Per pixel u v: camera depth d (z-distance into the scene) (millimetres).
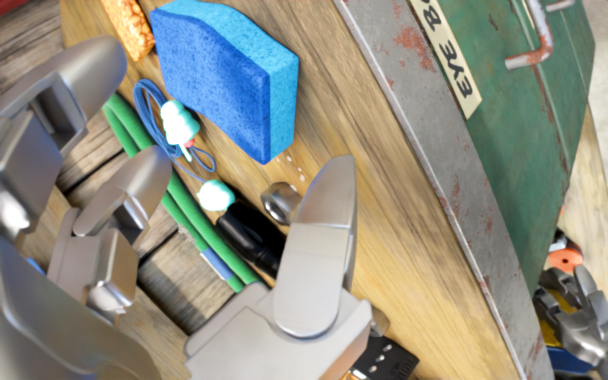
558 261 980
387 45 151
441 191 172
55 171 79
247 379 59
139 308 543
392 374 316
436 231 190
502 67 275
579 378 1354
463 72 226
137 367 81
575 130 437
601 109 882
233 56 152
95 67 93
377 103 157
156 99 289
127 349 83
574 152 422
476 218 193
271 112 172
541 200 314
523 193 283
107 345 71
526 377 243
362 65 149
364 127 172
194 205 439
